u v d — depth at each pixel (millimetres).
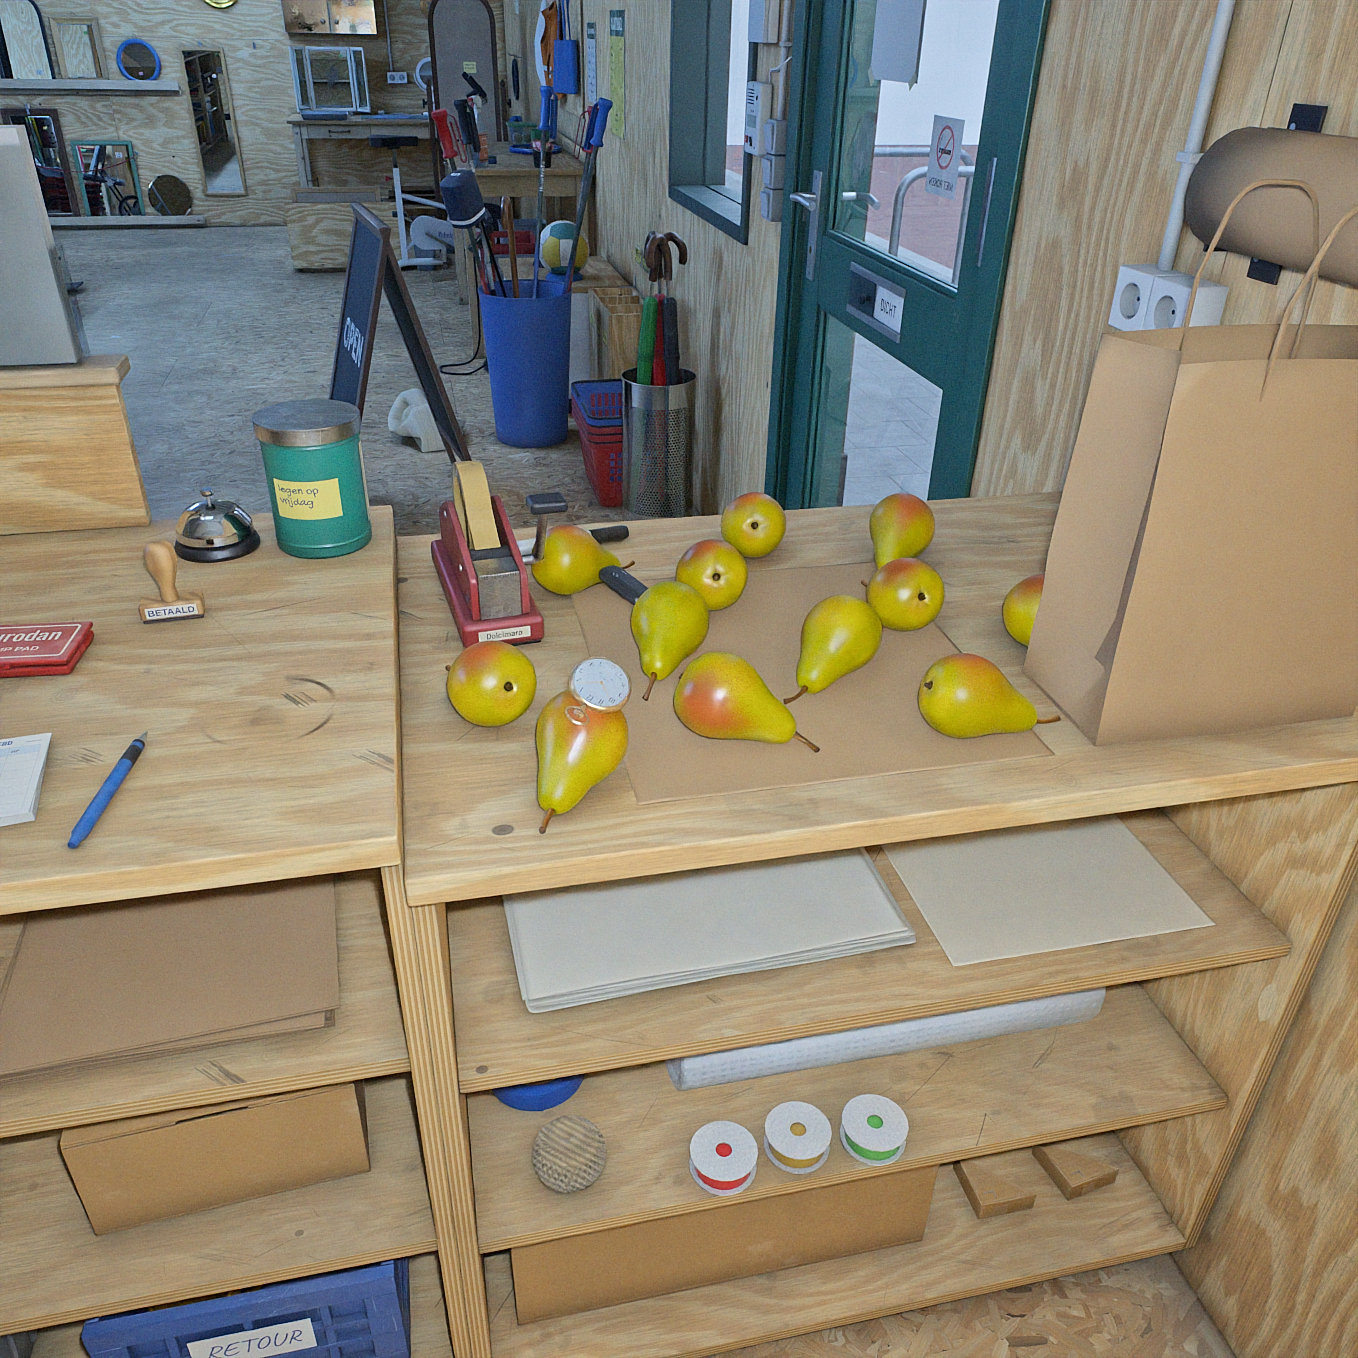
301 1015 965
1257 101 1123
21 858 739
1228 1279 1351
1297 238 932
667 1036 1028
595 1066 1010
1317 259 774
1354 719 998
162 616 1024
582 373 4483
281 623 1031
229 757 844
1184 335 900
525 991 1048
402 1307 1210
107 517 1205
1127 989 1413
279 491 1121
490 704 919
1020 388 1619
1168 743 958
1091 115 1392
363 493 1162
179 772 826
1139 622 897
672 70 3376
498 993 1069
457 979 1084
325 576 1119
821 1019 1049
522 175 4870
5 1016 954
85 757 841
